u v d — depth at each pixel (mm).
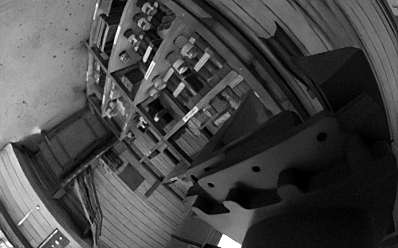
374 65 471
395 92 322
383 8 130
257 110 113
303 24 662
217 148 74
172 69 1090
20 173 837
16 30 415
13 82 637
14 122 842
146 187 2351
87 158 2019
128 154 2456
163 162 2349
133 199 2133
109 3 805
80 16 872
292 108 968
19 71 649
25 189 808
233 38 942
